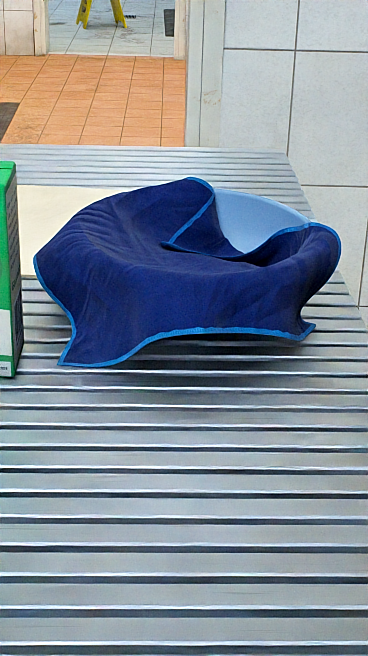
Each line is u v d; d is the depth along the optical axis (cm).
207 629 58.9
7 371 86.0
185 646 57.9
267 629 59.0
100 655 56.7
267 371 88.9
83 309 93.4
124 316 89.1
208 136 216.9
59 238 96.7
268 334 89.1
